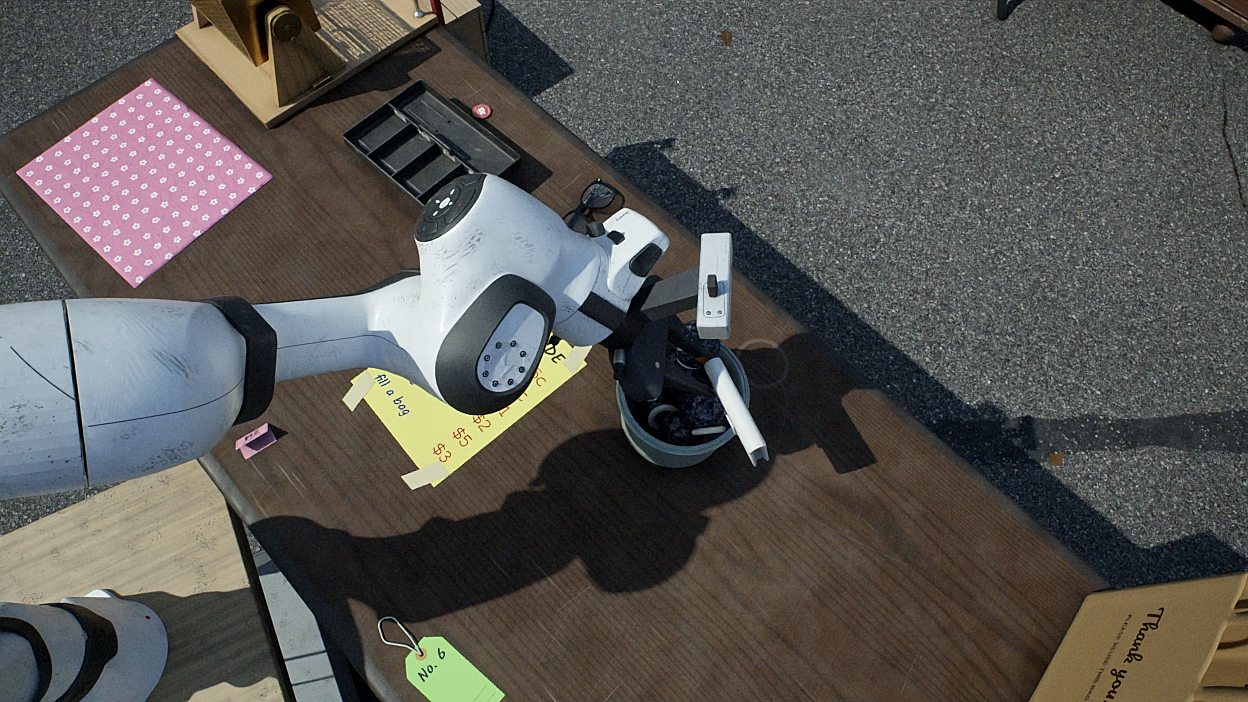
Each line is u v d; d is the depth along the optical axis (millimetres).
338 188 1117
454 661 835
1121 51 2330
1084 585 889
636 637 852
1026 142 2148
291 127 1167
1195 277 1959
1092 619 832
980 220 2020
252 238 1075
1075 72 2281
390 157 1102
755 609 869
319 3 1268
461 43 1257
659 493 926
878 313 1884
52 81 2159
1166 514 1673
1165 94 2253
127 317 385
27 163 1125
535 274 535
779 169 2077
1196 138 2178
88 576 917
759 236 1977
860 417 977
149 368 377
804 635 857
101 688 785
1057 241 1997
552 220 545
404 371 565
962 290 1921
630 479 933
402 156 1103
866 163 2096
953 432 1749
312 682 1256
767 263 1941
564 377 991
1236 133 2192
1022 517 924
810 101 2192
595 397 980
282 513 903
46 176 1114
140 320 387
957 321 1880
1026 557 902
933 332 1864
